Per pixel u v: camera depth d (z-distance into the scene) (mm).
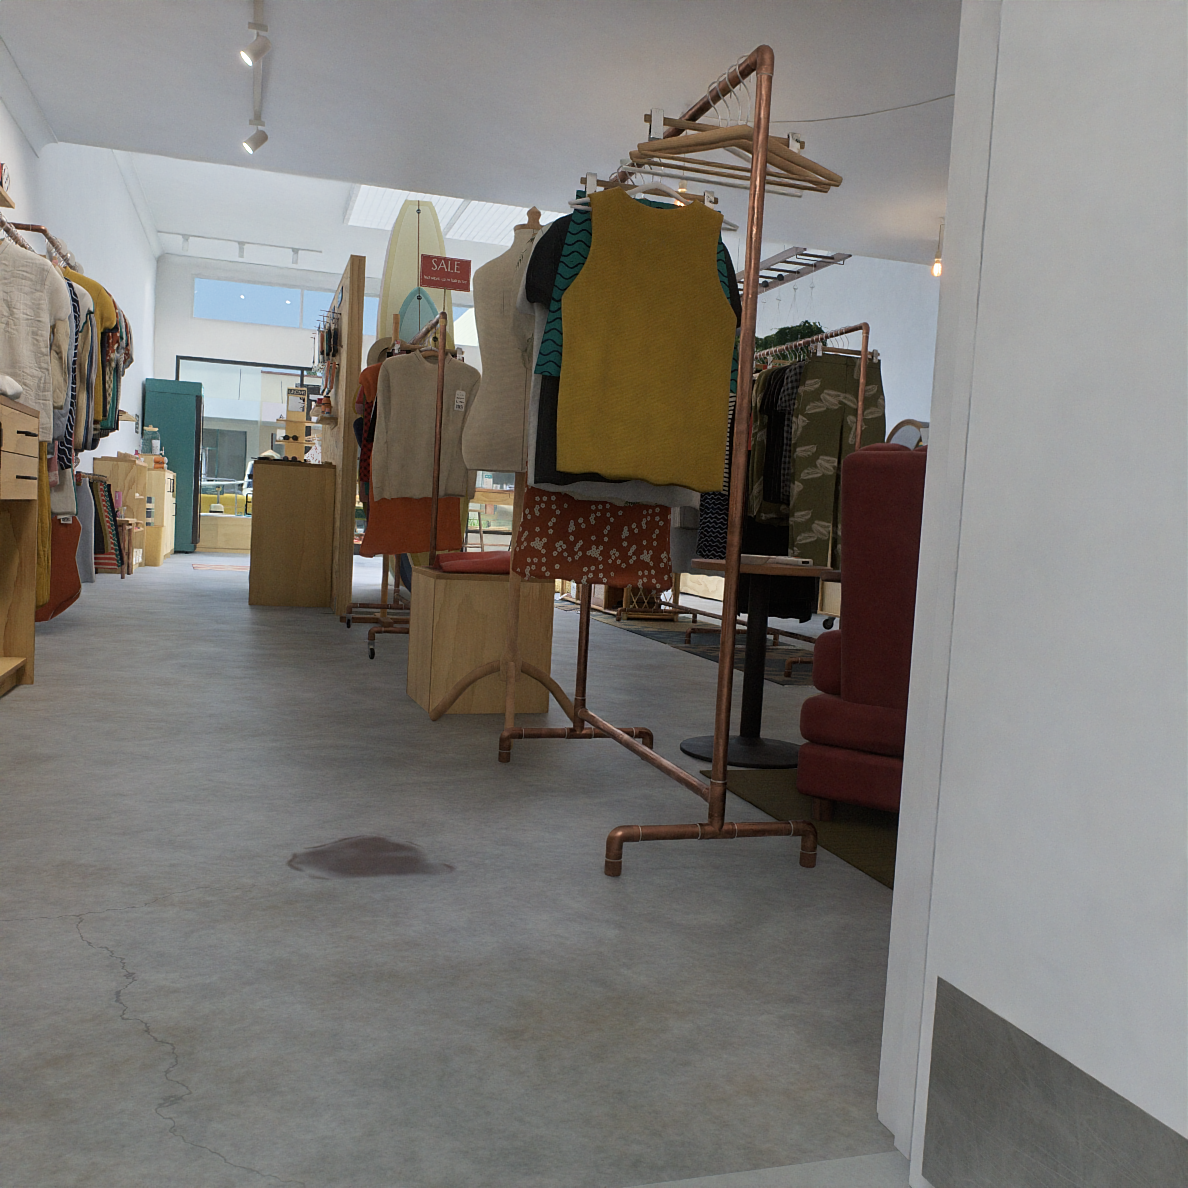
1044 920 928
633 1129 1178
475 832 2241
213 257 13541
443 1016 1416
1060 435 927
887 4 4076
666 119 2102
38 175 6259
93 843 2033
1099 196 895
